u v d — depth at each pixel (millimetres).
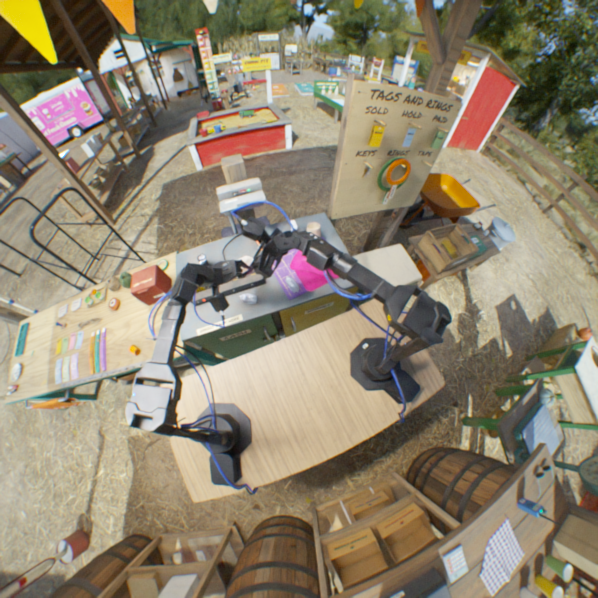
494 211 2768
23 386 619
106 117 5555
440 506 701
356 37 11608
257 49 7336
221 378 683
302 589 434
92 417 1209
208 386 666
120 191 2677
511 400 1417
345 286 859
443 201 2119
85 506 813
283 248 478
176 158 3070
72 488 856
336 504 1025
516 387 1242
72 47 2052
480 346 1689
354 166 828
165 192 2572
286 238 462
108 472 1012
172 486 1070
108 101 1996
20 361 680
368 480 1193
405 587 318
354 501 1009
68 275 1881
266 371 705
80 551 577
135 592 384
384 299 378
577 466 440
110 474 1008
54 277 1856
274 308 805
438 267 1462
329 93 3858
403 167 905
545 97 4143
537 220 2912
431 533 619
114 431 1196
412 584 320
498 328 1778
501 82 2238
